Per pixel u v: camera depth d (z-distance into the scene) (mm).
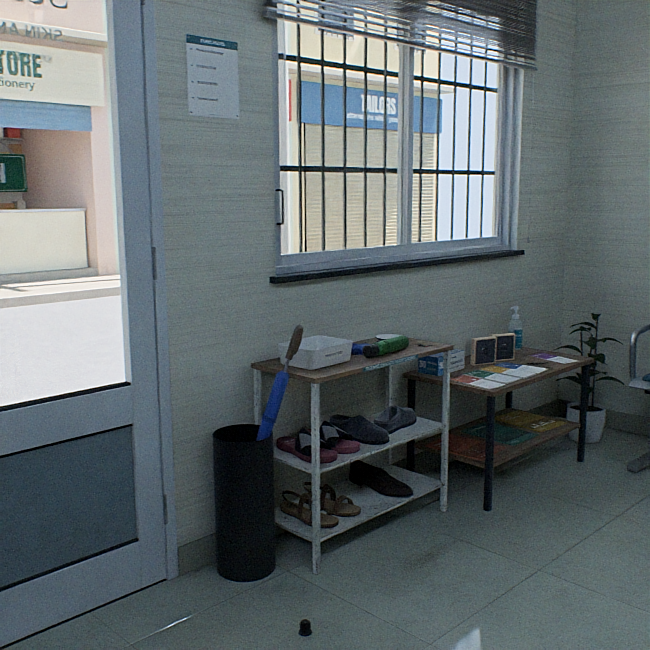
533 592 2414
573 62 3966
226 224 2507
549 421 3564
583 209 4038
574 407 3913
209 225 2460
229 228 2518
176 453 2475
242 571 2478
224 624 2248
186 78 2334
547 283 4048
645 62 3716
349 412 3050
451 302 3453
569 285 4149
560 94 3912
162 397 2401
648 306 3856
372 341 2997
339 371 2500
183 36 2309
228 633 2202
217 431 2541
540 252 3959
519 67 3548
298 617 2282
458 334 3522
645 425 3935
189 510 2540
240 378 2628
